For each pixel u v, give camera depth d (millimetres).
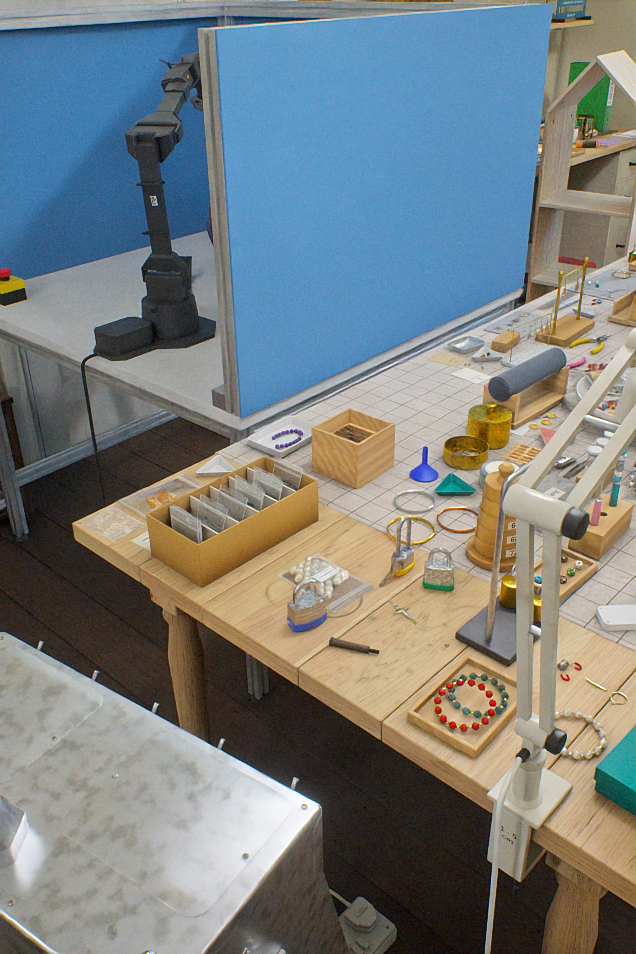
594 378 1634
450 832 1746
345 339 1817
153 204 1883
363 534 1328
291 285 1641
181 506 1298
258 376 1655
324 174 1610
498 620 1130
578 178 4401
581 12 4325
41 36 2245
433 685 1047
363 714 1017
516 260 2241
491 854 931
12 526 2645
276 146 1499
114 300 2270
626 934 1556
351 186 1676
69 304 2249
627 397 829
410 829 1753
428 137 1804
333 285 1732
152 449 3164
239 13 2556
